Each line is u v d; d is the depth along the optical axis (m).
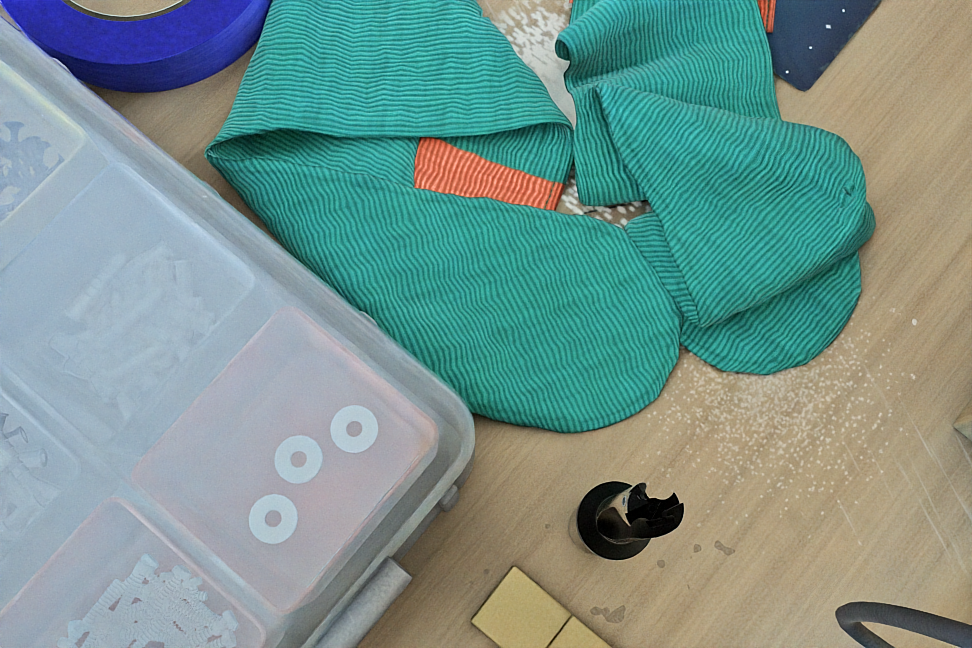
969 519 0.365
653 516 0.243
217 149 0.381
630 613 0.355
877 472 0.369
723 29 0.402
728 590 0.357
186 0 0.387
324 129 0.387
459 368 0.364
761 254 0.370
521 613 0.349
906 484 0.368
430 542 0.360
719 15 0.400
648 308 0.377
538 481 0.366
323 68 0.393
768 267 0.368
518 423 0.368
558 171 0.393
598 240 0.385
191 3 0.387
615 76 0.397
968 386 0.378
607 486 0.306
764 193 0.374
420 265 0.374
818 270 0.373
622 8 0.380
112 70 0.385
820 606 0.357
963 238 0.393
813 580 0.359
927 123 0.405
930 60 0.413
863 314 0.384
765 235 0.373
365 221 0.378
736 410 0.374
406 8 0.403
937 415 0.375
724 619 0.355
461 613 0.354
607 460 0.369
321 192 0.378
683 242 0.375
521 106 0.390
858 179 0.374
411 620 0.353
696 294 0.366
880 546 0.362
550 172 0.393
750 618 0.355
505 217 0.383
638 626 0.354
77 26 0.384
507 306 0.378
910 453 0.371
